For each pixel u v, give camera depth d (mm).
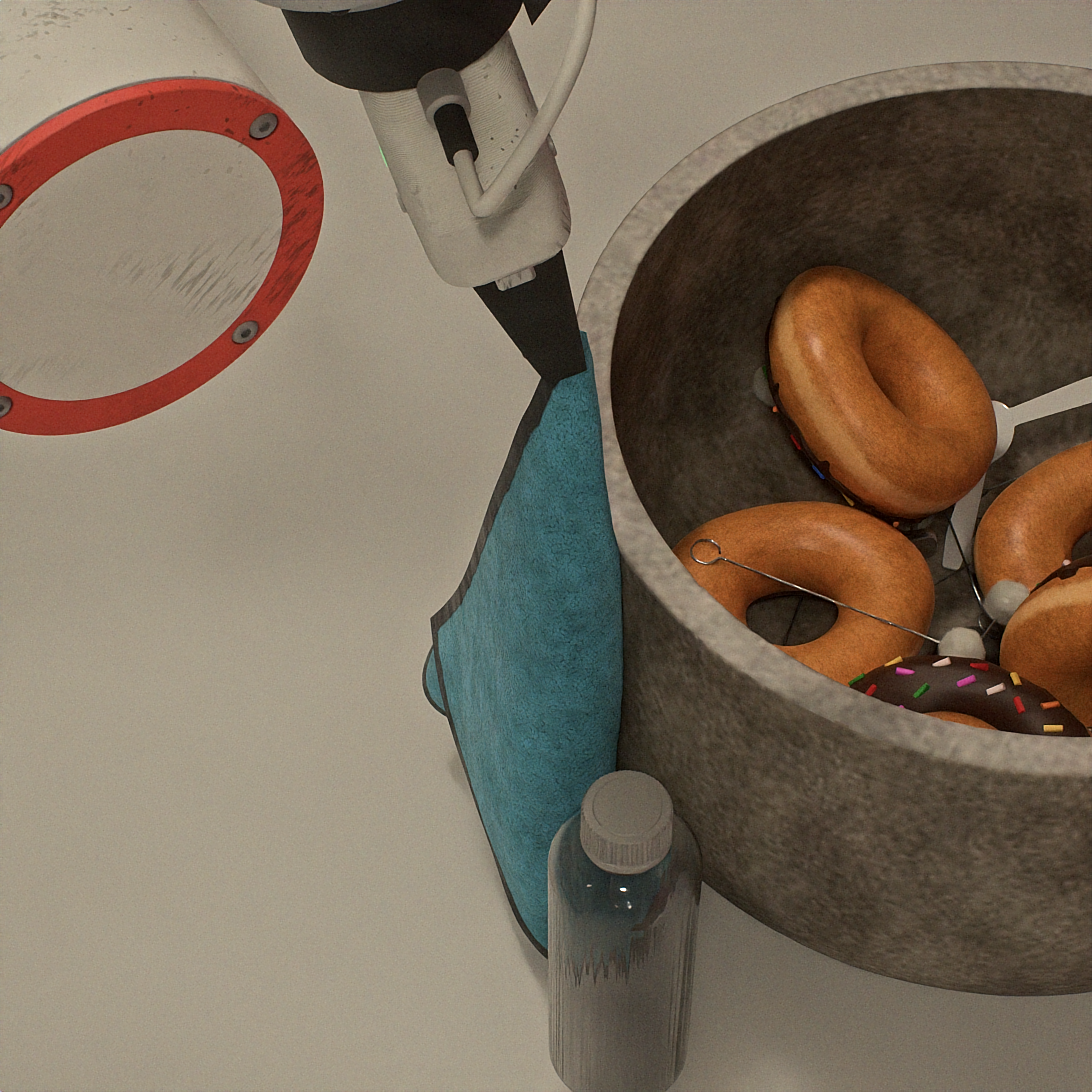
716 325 1071
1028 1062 981
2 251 490
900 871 885
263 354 1174
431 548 1114
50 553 1112
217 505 1127
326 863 1028
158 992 997
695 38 1289
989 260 1094
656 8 1301
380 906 1017
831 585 1032
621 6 1301
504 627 901
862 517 1035
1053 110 1020
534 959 1005
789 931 948
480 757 958
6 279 495
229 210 514
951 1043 985
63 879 1024
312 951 1006
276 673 1078
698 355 1074
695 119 1257
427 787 1048
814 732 857
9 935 1010
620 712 922
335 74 687
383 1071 978
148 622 1092
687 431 1087
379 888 1022
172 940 1009
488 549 904
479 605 929
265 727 1063
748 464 1105
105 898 1019
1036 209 1069
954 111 1023
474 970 1002
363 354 1174
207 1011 992
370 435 1148
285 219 523
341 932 1011
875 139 1027
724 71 1276
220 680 1076
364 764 1054
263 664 1081
